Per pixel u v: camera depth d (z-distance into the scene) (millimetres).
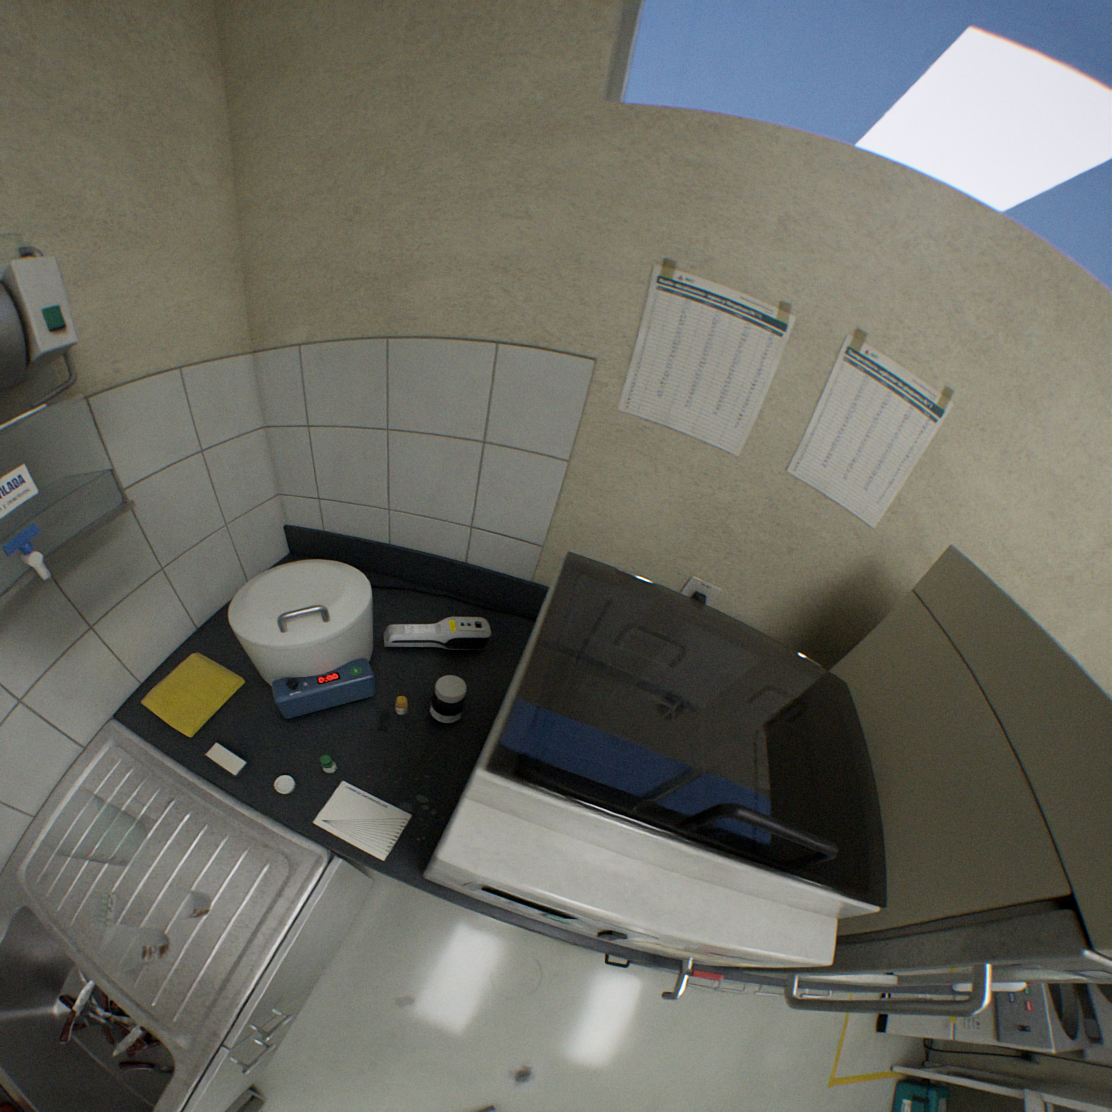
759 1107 527
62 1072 274
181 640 755
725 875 231
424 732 650
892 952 138
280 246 251
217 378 463
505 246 217
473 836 288
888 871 201
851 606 408
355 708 674
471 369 430
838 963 204
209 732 631
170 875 481
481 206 158
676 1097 689
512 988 1060
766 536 434
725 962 303
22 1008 339
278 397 571
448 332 384
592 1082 804
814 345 141
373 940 1159
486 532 708
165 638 708
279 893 483
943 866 123
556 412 447
